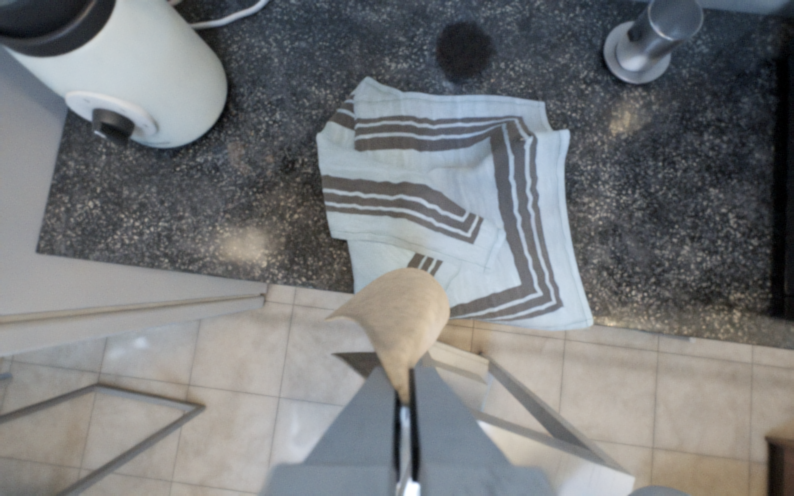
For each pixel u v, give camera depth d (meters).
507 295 0.363
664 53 0.351
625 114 0.386
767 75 0.388
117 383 1.187
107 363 1.194
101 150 0.390
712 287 0.366
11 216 0.391
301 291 1.210
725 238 0.371
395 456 0.065
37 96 0.402
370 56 0.397
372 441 0.063
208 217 0.381
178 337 1.199
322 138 0.360
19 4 0.216
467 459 0.058
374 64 0.396
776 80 0.388
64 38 0.237
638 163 0.380
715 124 0.384
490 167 0.317
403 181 0.330
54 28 0.236
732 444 1.141
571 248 0.363
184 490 1.150
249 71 0.397
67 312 0.481
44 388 1.188
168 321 0.684
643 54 0.358
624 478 0.436
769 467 1.133
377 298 0.189
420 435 0.064
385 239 0.316
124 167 0.388
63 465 1.163
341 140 0.378
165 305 0.684
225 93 0.377
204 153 0.388
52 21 0.232
